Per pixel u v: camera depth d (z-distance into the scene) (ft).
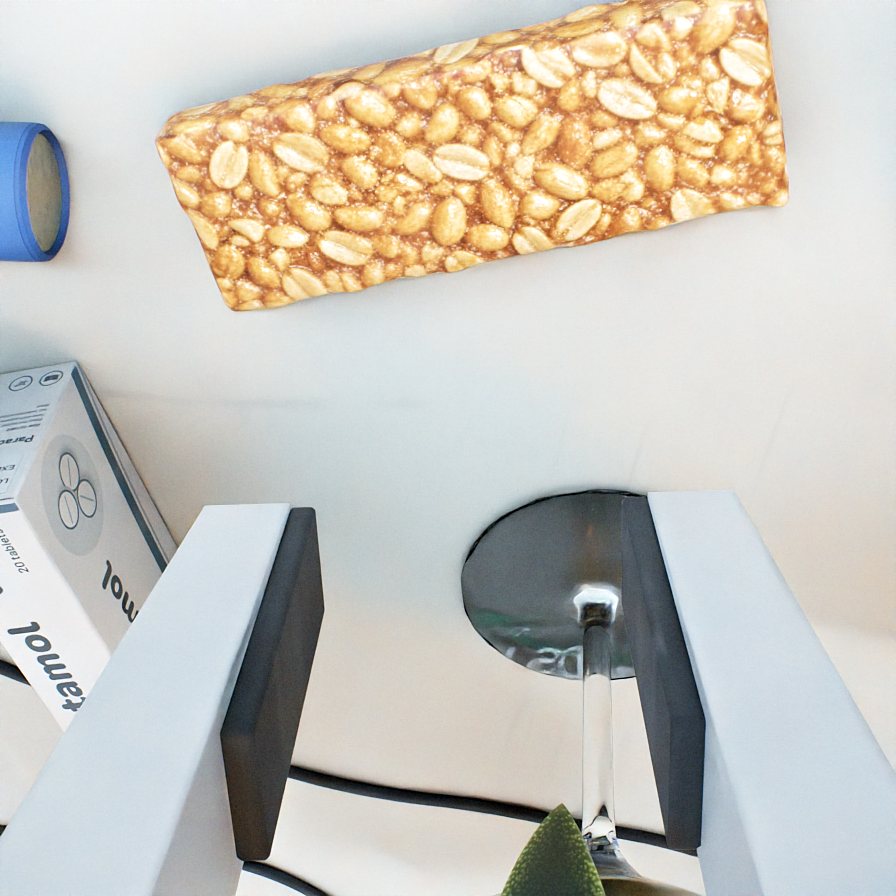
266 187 0.901
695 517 0.338
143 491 1.145
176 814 0.229
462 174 0.888
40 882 0.213
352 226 0.919
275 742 0.285
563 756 1.372
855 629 1.227
